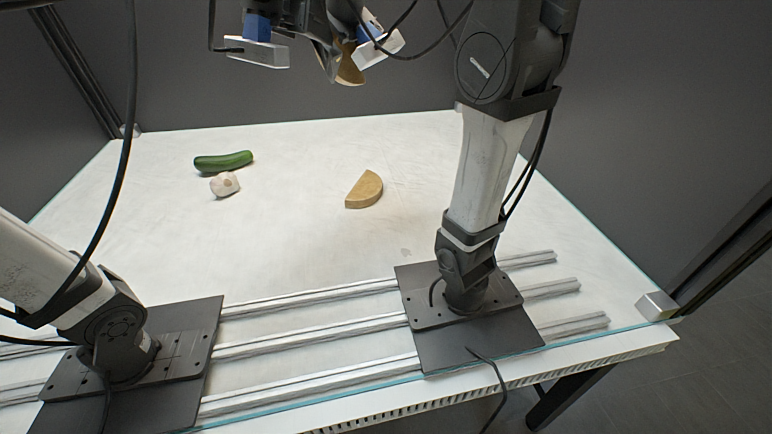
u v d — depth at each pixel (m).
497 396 1.092
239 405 0.409
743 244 0.421
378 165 0.897
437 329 0.484
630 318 0.534
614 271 0.612
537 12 0.238
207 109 1.024
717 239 0.450
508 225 0.710
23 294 0.290
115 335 0.357
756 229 0.406
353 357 0.475
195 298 0.550
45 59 0.789
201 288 0.566
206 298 0.520
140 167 0.869
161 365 0.427
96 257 0.618
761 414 1.062
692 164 0.504
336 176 0.850
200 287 0.568
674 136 0.524
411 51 1.046
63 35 0.805
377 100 1.129
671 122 0.526
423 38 1.028
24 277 0.286
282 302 0.523
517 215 0.737
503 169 0.339
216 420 0.409
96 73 0.896
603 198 0.680
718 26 0.448
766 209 0.401
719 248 0.450
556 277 0.598
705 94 0.474
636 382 1.135
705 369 1.175
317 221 0.710
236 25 0.895
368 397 0.436
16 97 0.701
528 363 0.476
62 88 0.828
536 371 0.467
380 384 0.446
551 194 0.803
